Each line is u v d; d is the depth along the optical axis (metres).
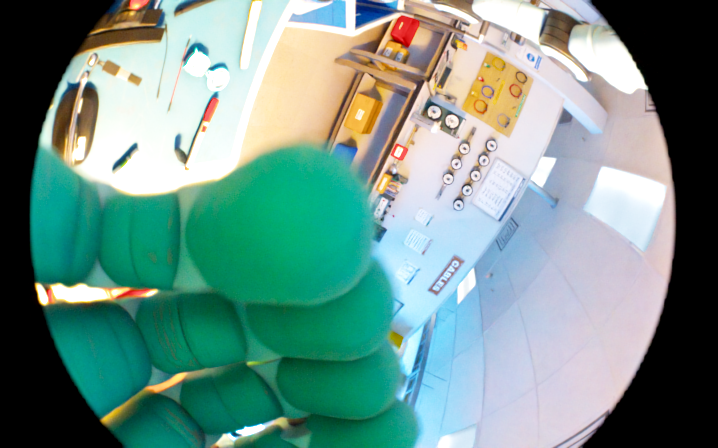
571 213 1.686
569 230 1.627
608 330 0.610
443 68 1.756
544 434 0.525
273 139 1.696
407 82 1.548
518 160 1.931
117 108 0.157
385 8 0.843
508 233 3.176
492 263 3.268
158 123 0.239
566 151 2.142
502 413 1.077
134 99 0.177
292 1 0.288
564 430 0.396
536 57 1.398
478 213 2.262
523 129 1.811
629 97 0.635
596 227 1.189
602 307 0.780
